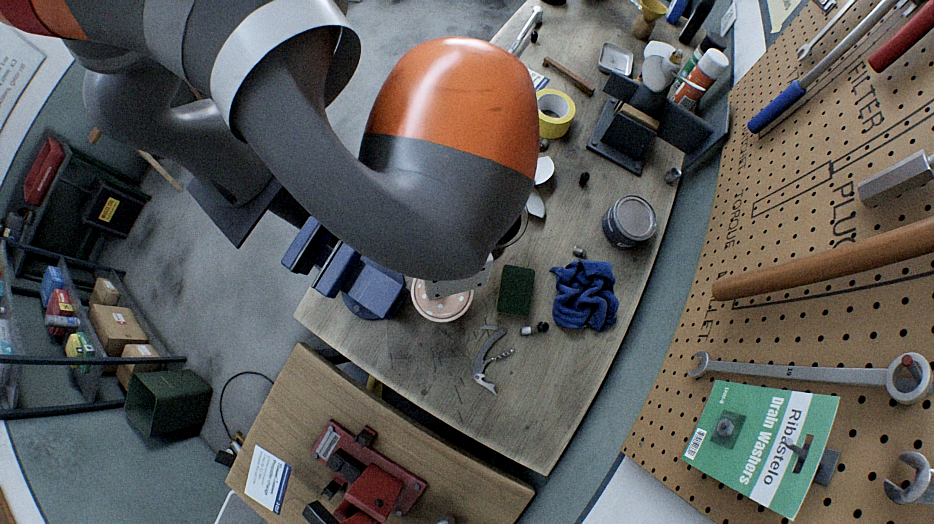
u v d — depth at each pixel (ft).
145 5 0.278
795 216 0.751
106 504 1.951
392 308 1.873
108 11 0.261
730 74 1.764
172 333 5.092
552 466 1.668
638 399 1.365
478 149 0.515
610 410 1.561
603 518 1.013
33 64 2.346
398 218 0.489
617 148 2.109
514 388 1.815
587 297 1.796
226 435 4.524
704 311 1.118
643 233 1.781
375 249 0.559
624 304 1.889
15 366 1.676
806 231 0.678
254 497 1.683
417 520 1.625
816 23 0.695
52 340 3.105
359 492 1.333
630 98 1.838
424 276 0.637
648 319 1.722
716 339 0.957
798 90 0.769
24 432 1.554
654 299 1.773
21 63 2.075
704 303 1.144
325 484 1.713
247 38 0.341
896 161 0.334
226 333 5.020
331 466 1.582
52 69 2.829
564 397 1.776
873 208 0.412
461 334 1.921
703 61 1.715
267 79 0.380
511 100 0.518
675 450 0.843
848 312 0.432
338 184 0.460
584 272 1.893
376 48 6.518
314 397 1.872
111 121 0.992
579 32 2.537
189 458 3.863
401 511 1.593
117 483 2.353
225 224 2.119
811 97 0.745
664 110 1.718
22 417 1.660
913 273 0.258
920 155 0.220
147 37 0.329
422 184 0.502
